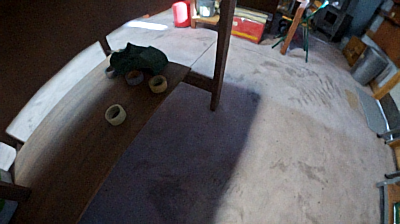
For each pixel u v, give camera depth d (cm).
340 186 61.8
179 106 100.9
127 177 70.9
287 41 132.8
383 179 55.3
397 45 70.4
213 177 72.8
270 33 186.7
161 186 69.3
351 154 74.0
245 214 60.4
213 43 155.7
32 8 5.2
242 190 68.1
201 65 129.1
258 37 151.7
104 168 48.9
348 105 104.2
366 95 114.8
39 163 45.3
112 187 66.6
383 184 48.2
